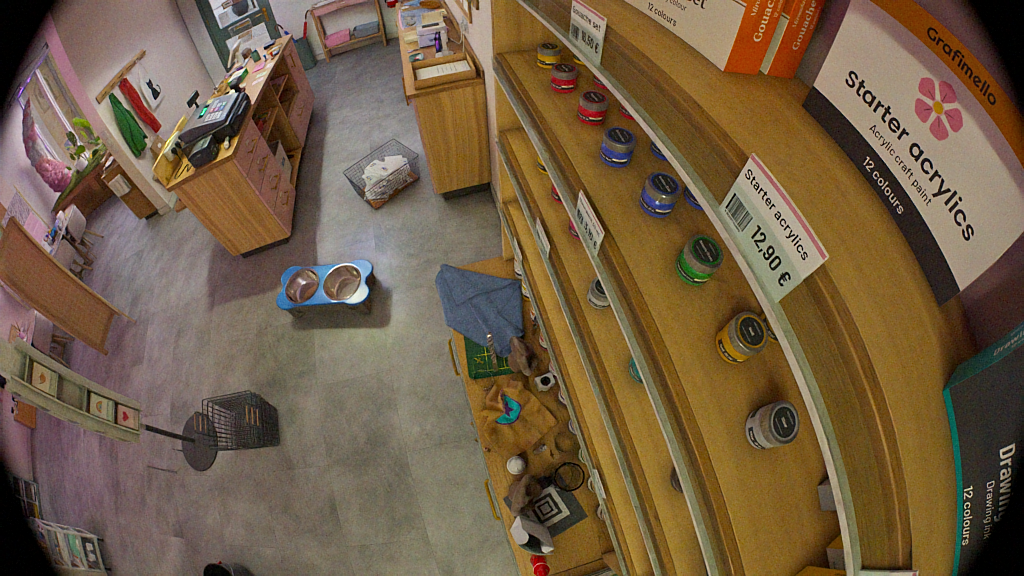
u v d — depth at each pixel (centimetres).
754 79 20.8
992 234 5.9
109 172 184.8
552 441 92.6
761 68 21.6
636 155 42.7
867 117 13.9
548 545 61.5
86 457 130.1
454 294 113.7
